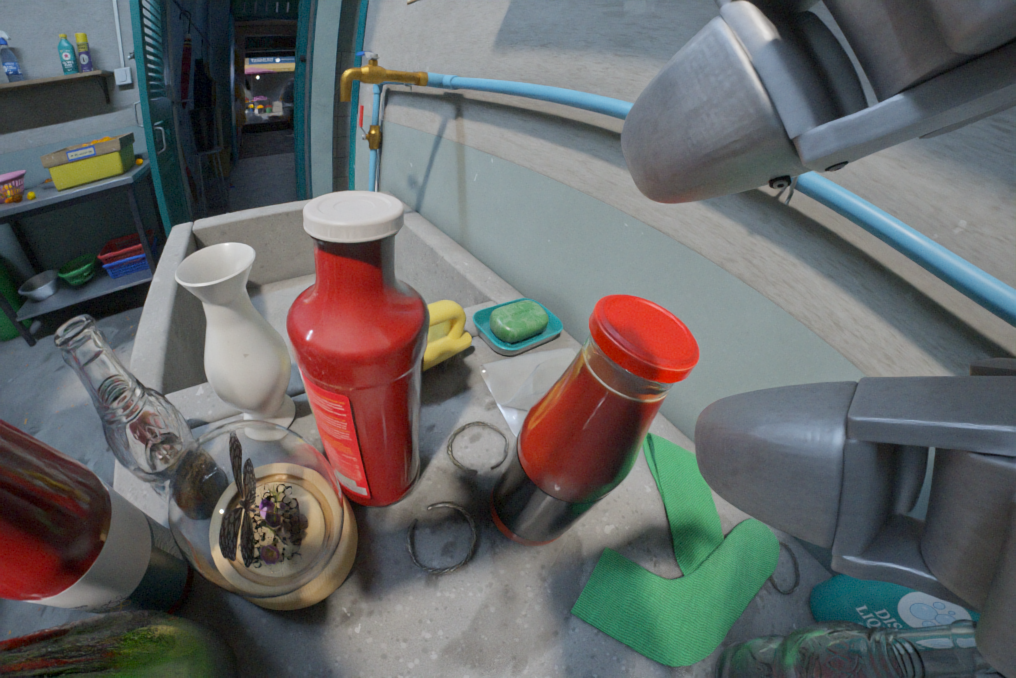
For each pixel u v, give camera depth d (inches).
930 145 4.19
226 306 7.84
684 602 7.93
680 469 12.40
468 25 19.08
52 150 32.98
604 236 16.26
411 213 31.24
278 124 280.38
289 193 120.58
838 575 6.78
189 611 5.43
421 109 27.03
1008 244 3.09
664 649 6.65
